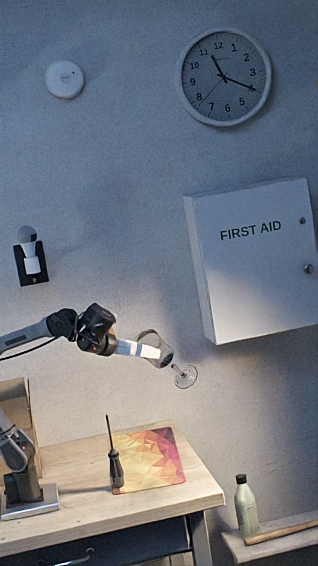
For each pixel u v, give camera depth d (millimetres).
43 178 2761
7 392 2755
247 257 2749
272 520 2986
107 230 2817
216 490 2324
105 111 2766
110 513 2291
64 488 2502
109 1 2724
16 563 2299
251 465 3007
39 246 2771
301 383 2998
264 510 3037
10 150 2733
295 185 2744
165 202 2837
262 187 2727
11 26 2685
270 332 2794
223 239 2728
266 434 3001
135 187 2814
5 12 2677
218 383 2948
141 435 2813
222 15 2789
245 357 2952
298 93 2864
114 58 2750
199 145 2831
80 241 2807
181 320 2898
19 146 2736
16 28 2688
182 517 2360
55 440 2879
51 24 2704
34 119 2733
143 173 2813
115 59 2751
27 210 2766
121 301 2855
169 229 2851
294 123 2874
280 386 2987
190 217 2782
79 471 2609
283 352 2973
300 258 2778
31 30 2696
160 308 2880
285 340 2968
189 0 2765
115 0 2727
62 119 2747
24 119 2728
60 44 2716
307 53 2851
